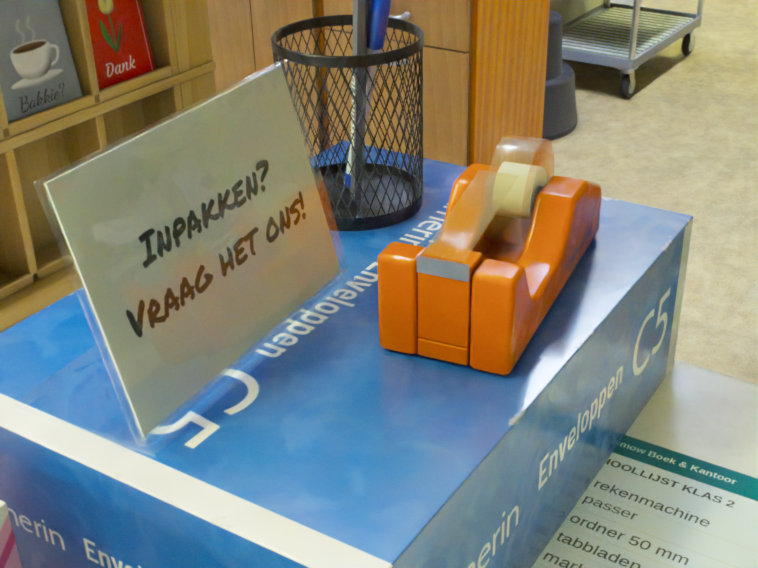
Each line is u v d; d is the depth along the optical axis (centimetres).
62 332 48.9
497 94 293.0
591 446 52.4
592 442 52.4
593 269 53.2
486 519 42.1
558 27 365.6
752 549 49.7
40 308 64.7
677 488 53.6
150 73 68.8
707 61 450.8
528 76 306.2
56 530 43.9
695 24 446.4
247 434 41.8
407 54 54.3
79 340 48.3
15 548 40.4
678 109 399.6
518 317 44.0
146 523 39.9
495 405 43.2
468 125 288.0
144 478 39.6
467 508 40.0
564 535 50.7
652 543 50.2
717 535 50.5
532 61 305.8
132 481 39.4
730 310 269.2
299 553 35.9
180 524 38.6
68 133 68.2
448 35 277.4
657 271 54.8
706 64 447.2
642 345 55.9
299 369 45.8
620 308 50.7
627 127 384.0
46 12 62.4
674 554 49.5
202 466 40.1
